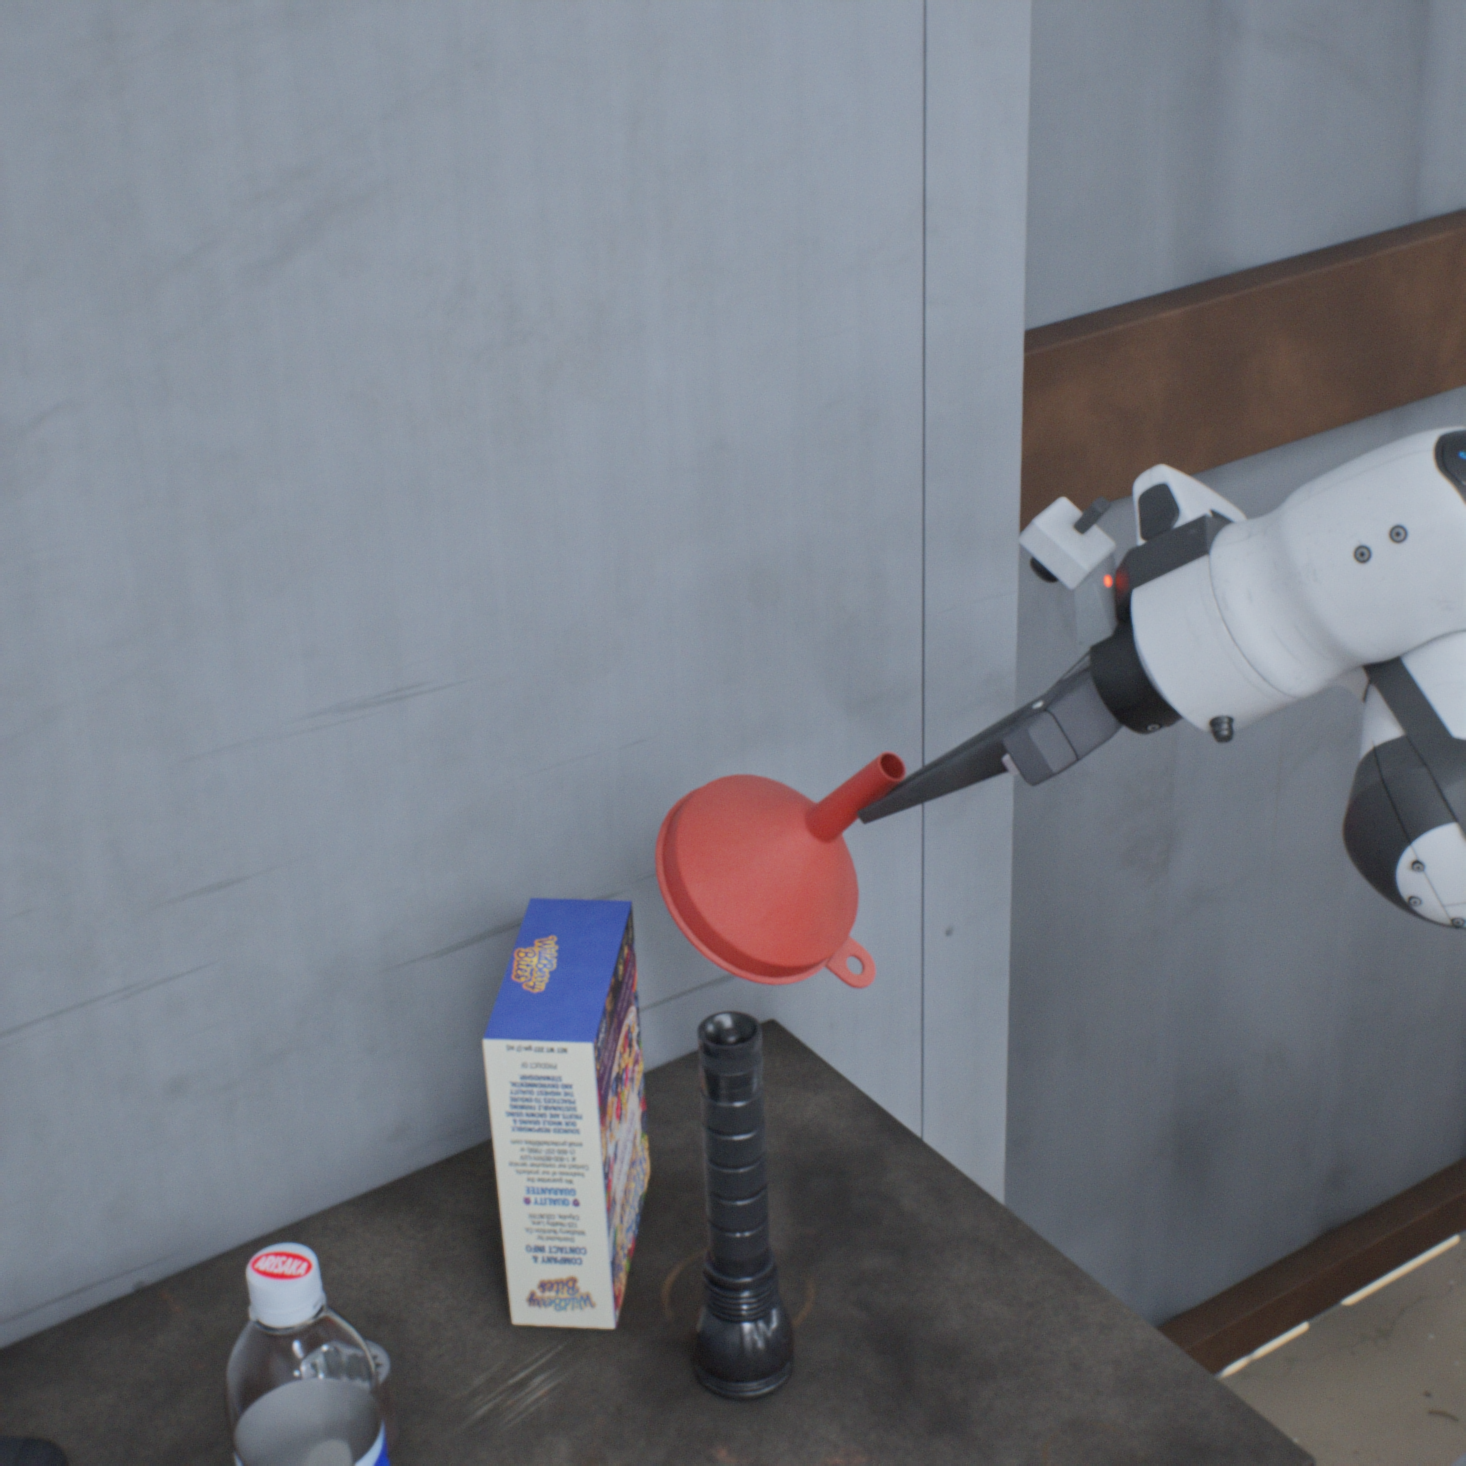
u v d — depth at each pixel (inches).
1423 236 76.07
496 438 52.67
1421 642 42.32
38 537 47.50
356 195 48.57
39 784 49.57
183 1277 56.13
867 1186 58.18
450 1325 54.40
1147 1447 50.44
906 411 59.11
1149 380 71.15
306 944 54.95
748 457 56.85
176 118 45.85
